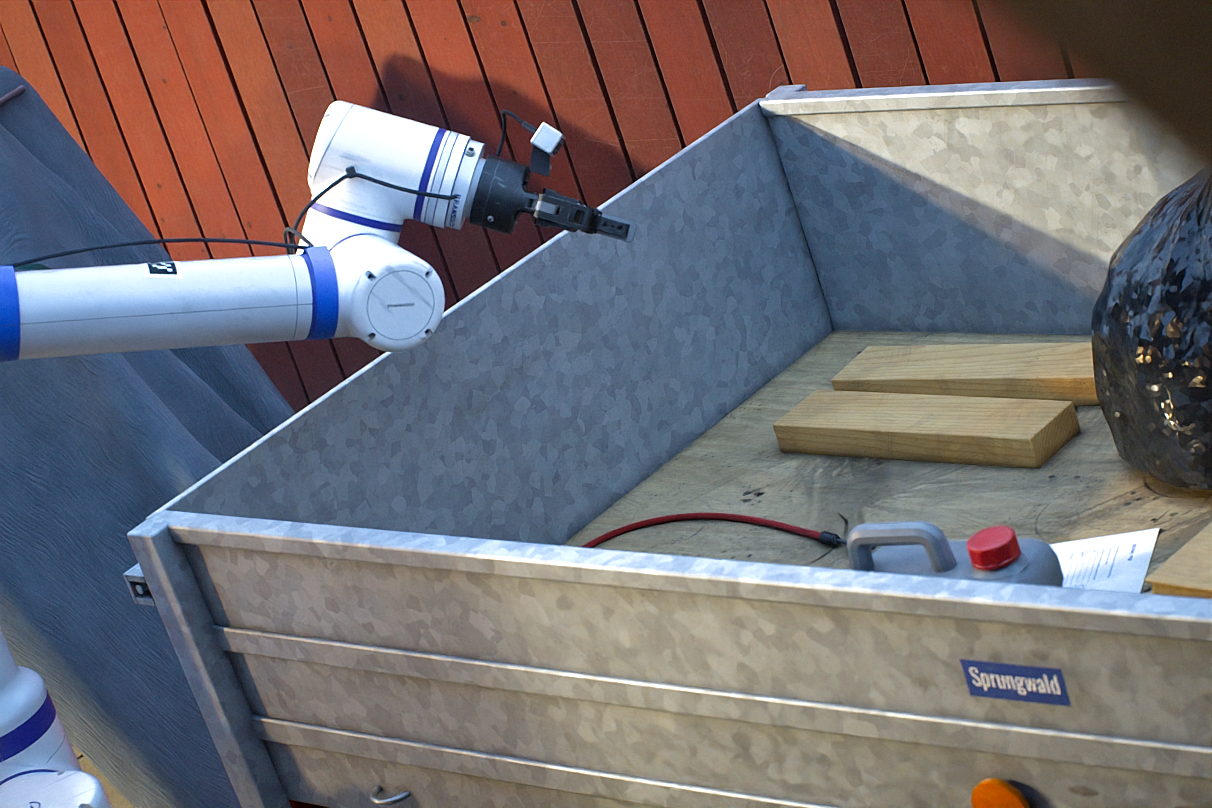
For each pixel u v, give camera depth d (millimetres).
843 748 2552
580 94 4432
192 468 4109
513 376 3462
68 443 4142
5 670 3105
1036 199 3541
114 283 2922
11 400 4125
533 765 2847
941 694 2439
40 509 4104
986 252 3634
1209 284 3009
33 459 4119
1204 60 328
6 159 4289
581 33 4368
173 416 4162
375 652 2926
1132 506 3137
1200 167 336
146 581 3091
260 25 4839
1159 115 336
